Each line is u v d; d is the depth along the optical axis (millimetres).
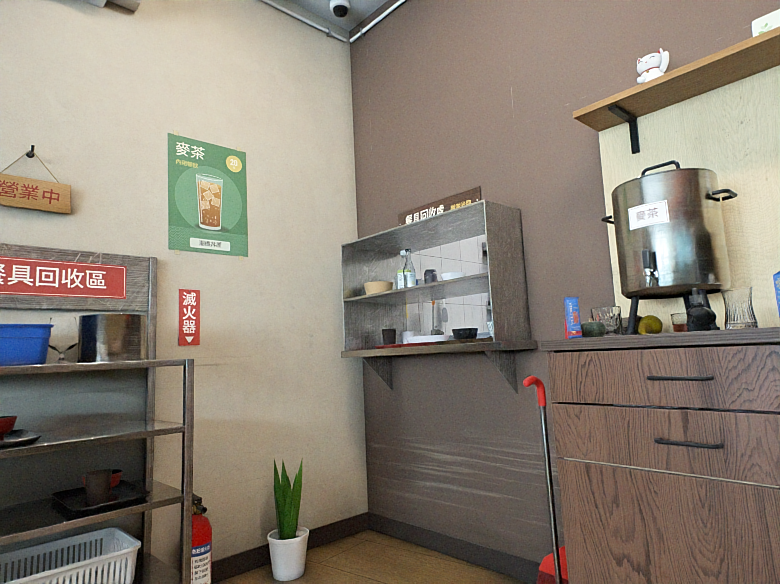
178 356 2133
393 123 2706
